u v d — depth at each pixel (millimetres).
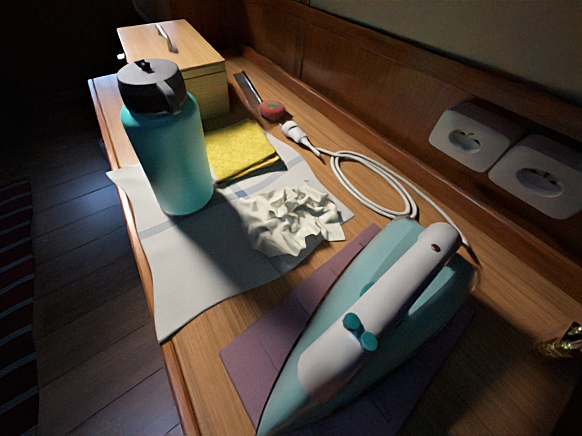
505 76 352
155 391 783
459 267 311
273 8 727
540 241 370
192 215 443
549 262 361
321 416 260
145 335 886
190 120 328
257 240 409
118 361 834
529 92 328
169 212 431
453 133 406
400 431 262
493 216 402
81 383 794
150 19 1202
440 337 316
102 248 1110
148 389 786
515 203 396
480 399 280
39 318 919
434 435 260
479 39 361
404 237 339
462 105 392
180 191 389
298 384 242
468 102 399
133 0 1393
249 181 500
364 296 242
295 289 354
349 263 373
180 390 282
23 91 1799
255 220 433
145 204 458
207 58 577
